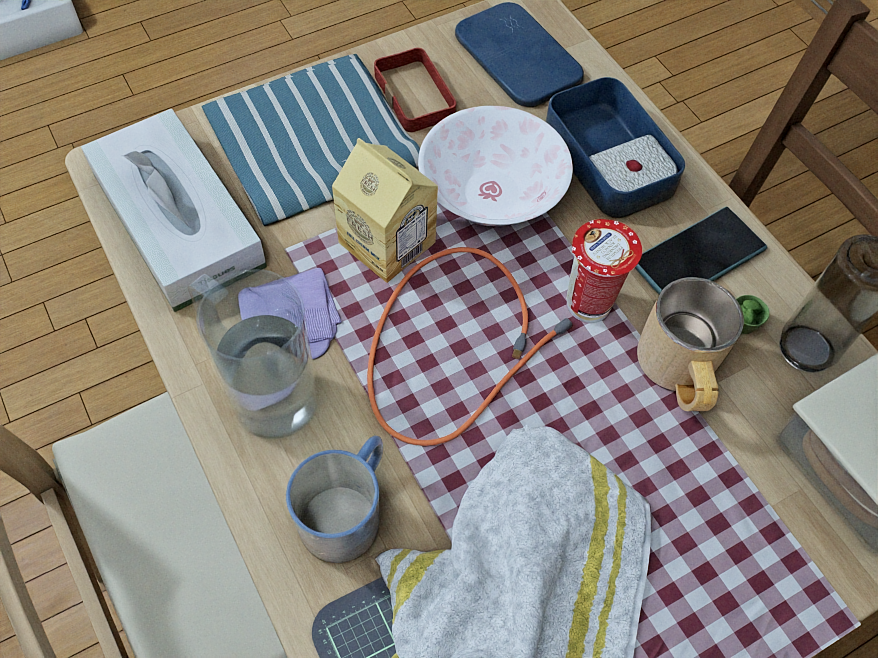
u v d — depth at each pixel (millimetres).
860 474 830
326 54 2185
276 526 872
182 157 1036
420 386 951
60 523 1186
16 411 1689
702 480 905
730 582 854
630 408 944
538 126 1058
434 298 1007
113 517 1127
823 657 1499
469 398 945
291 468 903
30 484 1178
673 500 894
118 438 1181
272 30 2223
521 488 849
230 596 1081
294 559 856
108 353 1756
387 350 972
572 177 1102
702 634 829
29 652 889
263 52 2183
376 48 1207
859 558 870
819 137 2087
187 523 1125
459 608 790
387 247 958
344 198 950
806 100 1235
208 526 1124
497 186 1073
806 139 1259
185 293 976
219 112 1135
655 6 2301
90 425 1679
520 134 1071
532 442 882
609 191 1036
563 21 1243
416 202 943
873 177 2030
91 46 2179
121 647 1129
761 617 838
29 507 1596
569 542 836
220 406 935
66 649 1477
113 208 1059
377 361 965
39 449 1652
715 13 2293
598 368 967
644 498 882
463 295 1010
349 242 1016
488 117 1068
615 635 822
